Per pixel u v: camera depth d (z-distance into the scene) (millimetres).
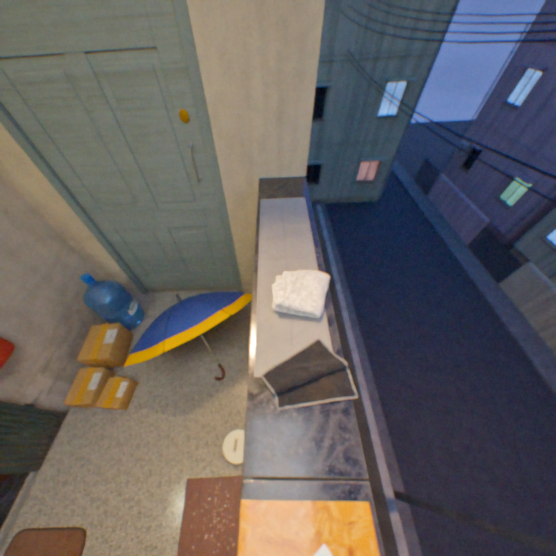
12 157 1016
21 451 1147
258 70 780
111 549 1002
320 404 468
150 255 1554
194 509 1060
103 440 1259
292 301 579
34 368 1215
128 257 1568
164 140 982
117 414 1337
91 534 1034
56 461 1210
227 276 1729
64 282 1397
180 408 1342
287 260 729
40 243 1256
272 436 438
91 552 999
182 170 1086
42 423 1206
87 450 1234
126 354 1550
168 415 1322
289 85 811
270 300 635
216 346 1574
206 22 694
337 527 357
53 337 1322
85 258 1542
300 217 869
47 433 1232
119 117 920
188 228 1372
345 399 468
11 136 951
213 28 704
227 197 1168
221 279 1760
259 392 488
